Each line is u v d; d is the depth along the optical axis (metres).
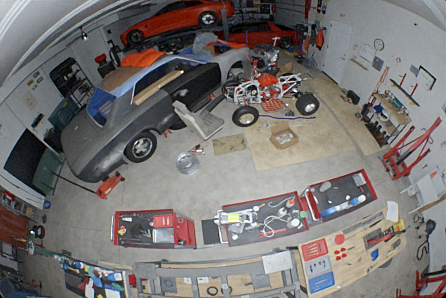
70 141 2.137
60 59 3.392
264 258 1.195
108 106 2.652
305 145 2.819
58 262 1.603
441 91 0.805
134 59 2.571
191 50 4.245
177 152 3.083
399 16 0.917
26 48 0.809
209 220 2.143
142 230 1.401
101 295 0.872
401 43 1.296
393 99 2.029
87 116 2.460
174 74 2.798
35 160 2.506
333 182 1.513
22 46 0.625
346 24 2.510
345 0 1.979
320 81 4.118
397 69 1.723
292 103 3.578
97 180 2.107
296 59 5.192
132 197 2.575
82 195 2.667
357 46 2.574
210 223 2.114
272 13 7.748
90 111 2.746
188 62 3.421
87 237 2.077
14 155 1.793
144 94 2.493
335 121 3.092
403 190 1.732
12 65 0.802
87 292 0.851
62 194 2.711
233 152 2.930
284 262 1.138
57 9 0.555
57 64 3.305
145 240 1.369
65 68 3.415
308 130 3.026
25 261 1.231
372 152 2.476
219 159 2.874
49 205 2.507
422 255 0.797
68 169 3.189
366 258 0.963
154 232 1.412
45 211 2.401
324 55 4.035
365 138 2.705
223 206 1.527
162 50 6.842
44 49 1.873
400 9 0.764
